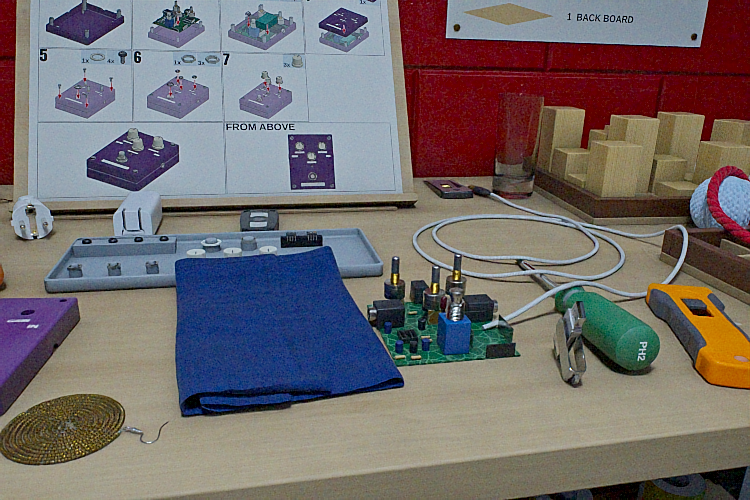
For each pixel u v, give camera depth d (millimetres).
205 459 295
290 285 488
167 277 489
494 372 382
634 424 333
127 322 432
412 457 301
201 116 718
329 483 288
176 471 286
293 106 743
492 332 431
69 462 290
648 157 754
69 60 697
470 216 711
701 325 416
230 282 480
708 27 958
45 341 375
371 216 712
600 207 697
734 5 955
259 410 335
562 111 817
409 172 760
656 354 379
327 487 289
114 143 693
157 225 625
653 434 325
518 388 365
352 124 754
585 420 335
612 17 917
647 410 346
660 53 955
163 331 421
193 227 651
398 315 431
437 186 833
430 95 898
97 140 689
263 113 734
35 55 690
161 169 699
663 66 963
